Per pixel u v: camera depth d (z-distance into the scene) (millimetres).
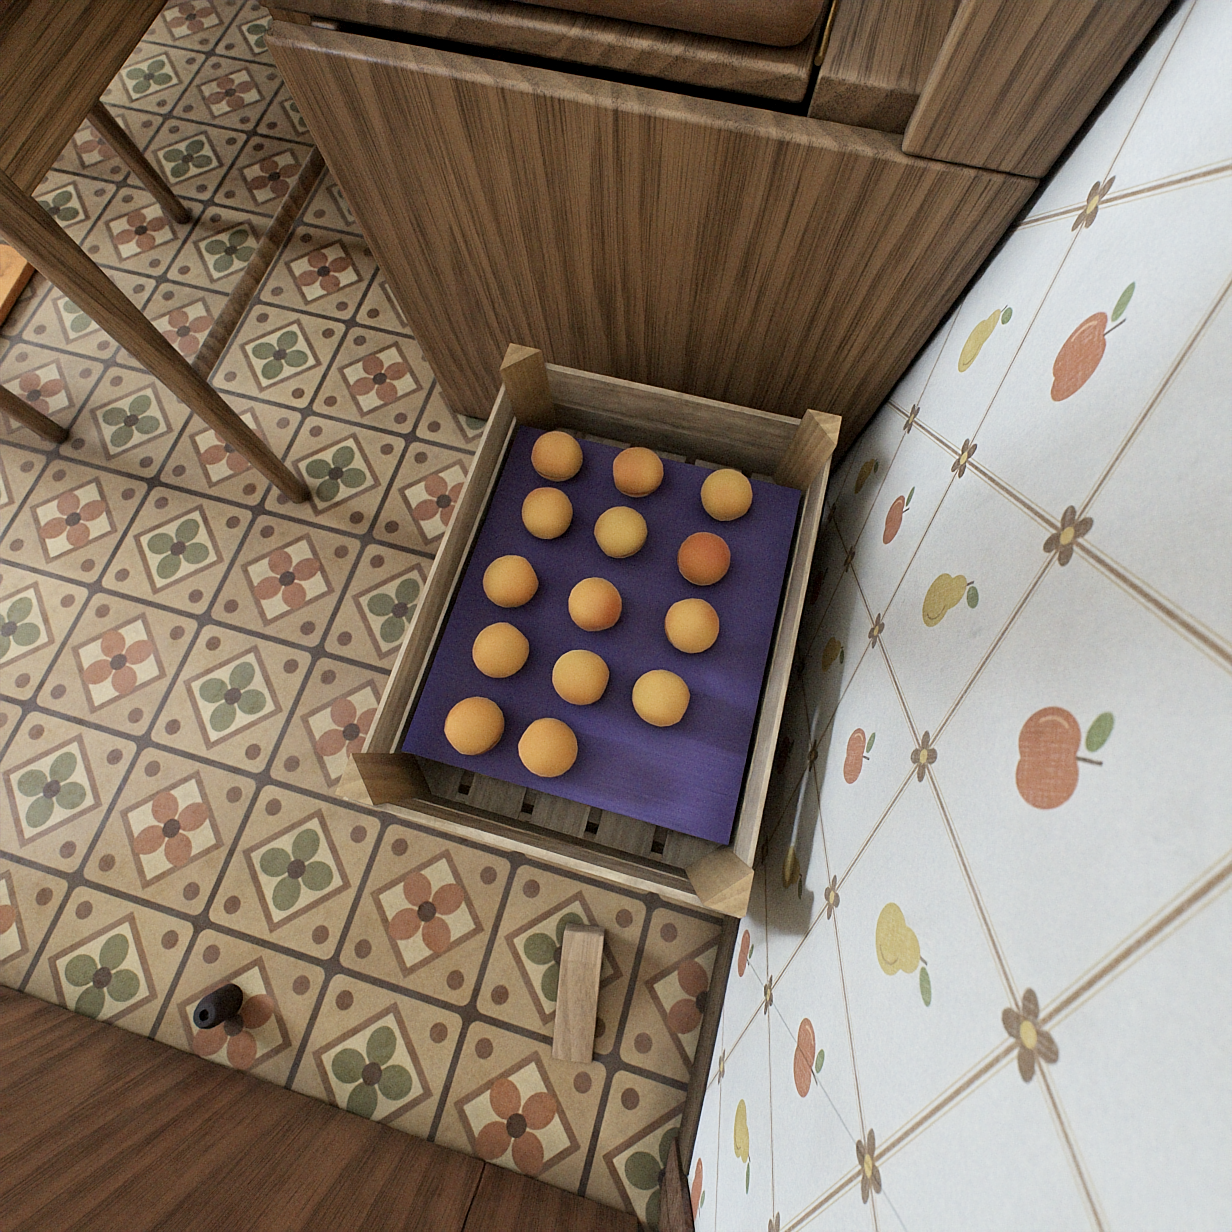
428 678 472
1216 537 159
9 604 686
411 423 746
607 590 451
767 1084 368
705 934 578
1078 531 216
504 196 416
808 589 619
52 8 359
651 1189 522
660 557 498
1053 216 301
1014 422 284
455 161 400
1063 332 262
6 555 703
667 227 404
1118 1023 149
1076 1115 154
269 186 862
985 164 313
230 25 962
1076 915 171
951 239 357
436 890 593
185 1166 433
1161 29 249
